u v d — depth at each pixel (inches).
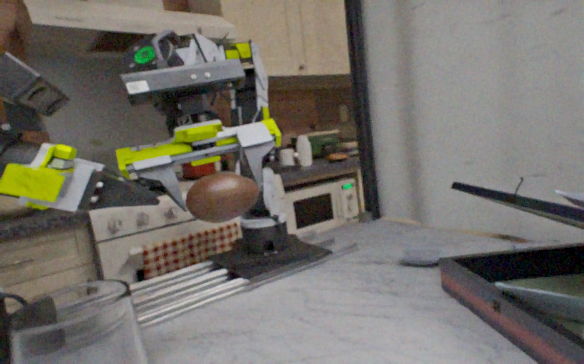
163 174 16.47
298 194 72.47
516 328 17.86
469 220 34.78
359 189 81.34
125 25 59.29
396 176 40.41
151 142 79.63
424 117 35.53
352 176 82.26
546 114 28.56
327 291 25.28
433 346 18.54
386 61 38.66
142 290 28.50
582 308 17.25
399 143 39.43
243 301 25.22
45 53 69.35
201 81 16.28
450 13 32.66
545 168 29.24
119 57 75.68
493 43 30.88
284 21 80.89
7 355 20.63
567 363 15.48
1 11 66.62
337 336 20.03
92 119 73.60
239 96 30.02
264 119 29.60
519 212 31.51
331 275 27.80
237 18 74.52
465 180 34.29
